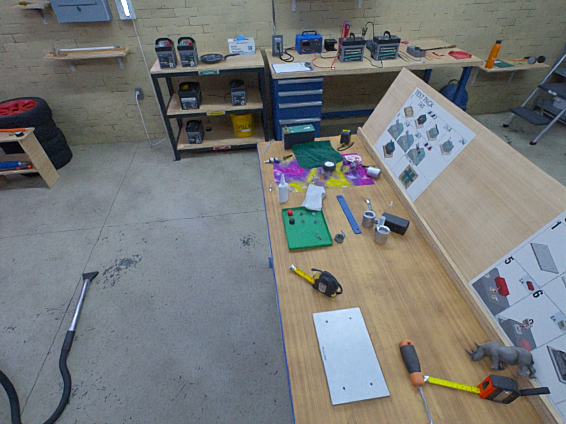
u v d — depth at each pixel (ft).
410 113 4.192
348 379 2.319
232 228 7.801
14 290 6.522
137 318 5.994
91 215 8.257
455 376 2.365
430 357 2.474
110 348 5.563
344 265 3.175
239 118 9.913
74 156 10.527
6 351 5.553
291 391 2.309
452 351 2.506
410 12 9.712
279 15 9.281
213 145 10.026
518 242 2.580
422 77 11.173
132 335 5.738
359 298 2.885
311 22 9.521
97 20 8.423
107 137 11.053
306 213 3.764
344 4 9.322
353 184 4.185
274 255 3.290
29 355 5.493
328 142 4.955
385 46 8.438
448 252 3.137
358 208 3.831
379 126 4.751
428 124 3.841
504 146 2.902
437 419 2.158
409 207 3.698
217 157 10.327
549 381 2.169
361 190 4.099
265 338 5.653
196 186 9.143
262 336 5.683
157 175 9.601
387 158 4.378
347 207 3.824
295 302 2.865
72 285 6.592
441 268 3.127
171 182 9.313
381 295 2.905
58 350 5.551
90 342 5.652
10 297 6.395
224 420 4.705
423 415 2.177
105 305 6.218
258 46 9.764
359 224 3.620
